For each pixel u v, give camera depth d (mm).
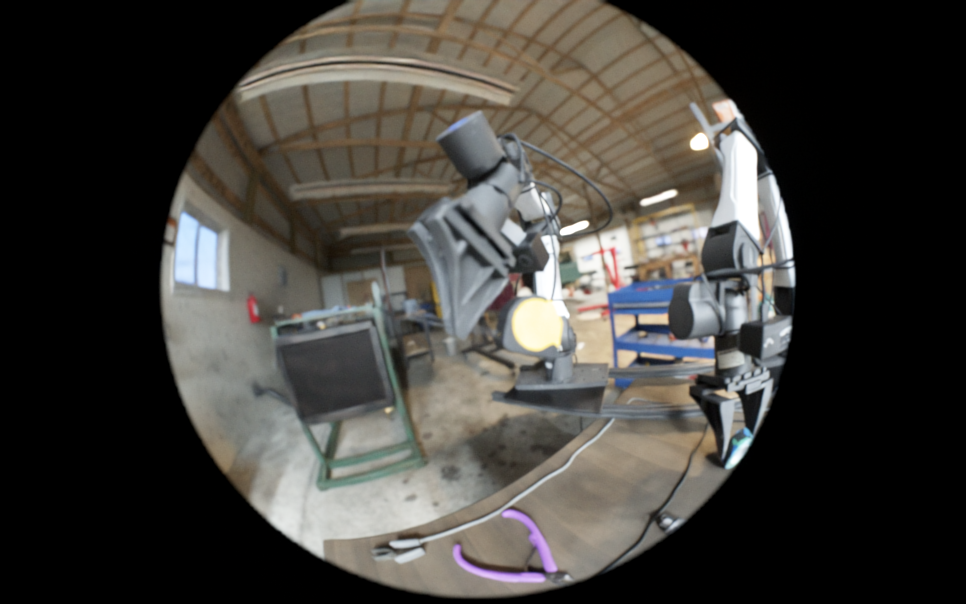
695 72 1380
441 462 1029
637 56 2050
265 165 1999
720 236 157
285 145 1982
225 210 1212
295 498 552
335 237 6773
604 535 89
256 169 1759
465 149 177
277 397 1520
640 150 4984
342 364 1009
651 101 2064
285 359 860
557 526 123
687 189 5308
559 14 1381
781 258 101
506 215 216
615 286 3750
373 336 1099
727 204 145
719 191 4162
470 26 1603
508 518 148
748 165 104
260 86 552
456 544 117
